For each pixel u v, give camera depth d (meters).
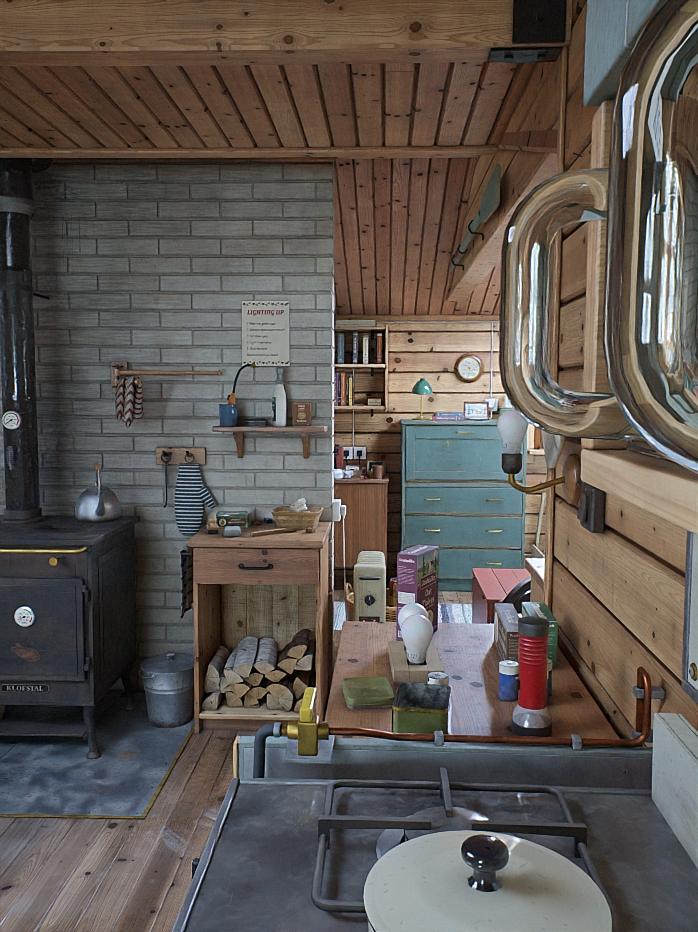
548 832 0.820
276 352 3.415
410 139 2.743
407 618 1.484
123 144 2.793
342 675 1.496
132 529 3.312
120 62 1.805
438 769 1.078
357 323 5.404
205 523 3.504
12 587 2.846
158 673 3.136
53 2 1.736
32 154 2.876
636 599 1.217
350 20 1.712
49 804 2.614
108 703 3.235
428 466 5.273
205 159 3.345
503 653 1.553
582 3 1.616
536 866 0.579
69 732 2.967
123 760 2.914
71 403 3.479
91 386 3.467
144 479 3.494
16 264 3.083
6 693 2.911
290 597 3.499
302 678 3.232
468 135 2.672
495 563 5.277
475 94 2.339
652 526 1.144
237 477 3.475
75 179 3.395
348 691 1.372
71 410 3.481
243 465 3.468
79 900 2.137
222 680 3.194
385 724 1.280
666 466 0.245
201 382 3.452
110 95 2.332
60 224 3.413
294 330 3.411
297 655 3.178
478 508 5.283
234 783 0.963
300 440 3.448
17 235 3.077
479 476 5.260
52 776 2.799
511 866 0.576
